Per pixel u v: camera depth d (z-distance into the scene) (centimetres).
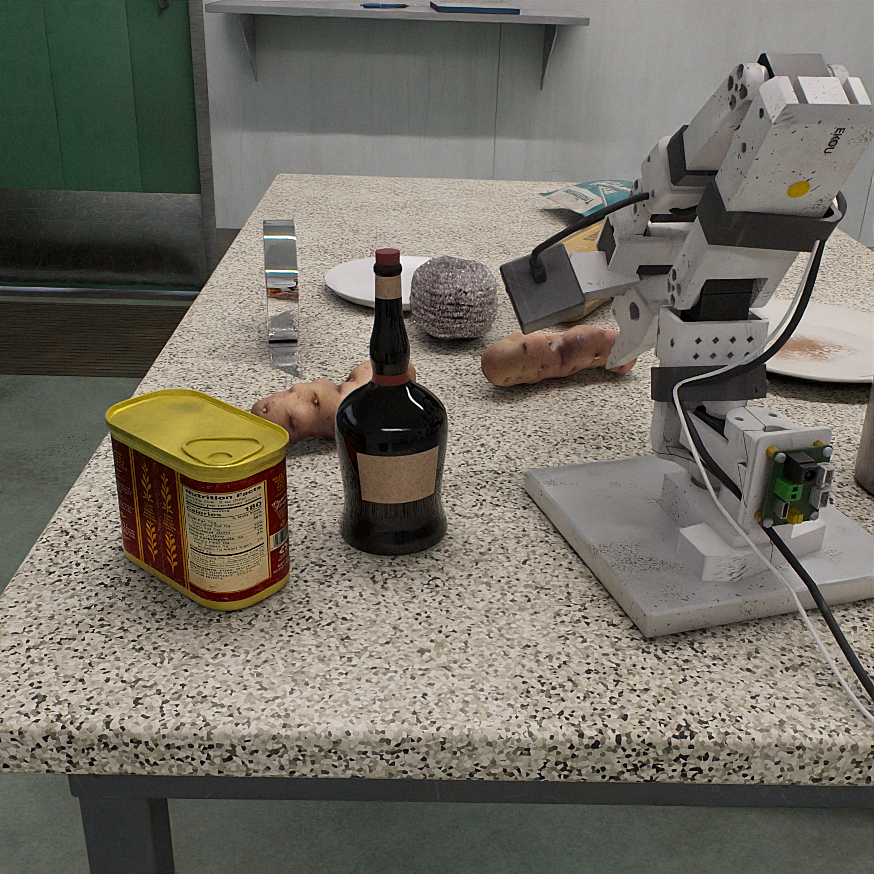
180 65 306.3
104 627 50.1
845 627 52.2
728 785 50.8
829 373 82.5
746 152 47.0
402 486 54.9
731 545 53.0
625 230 61.7
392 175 314.9
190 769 44.7
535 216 131.9
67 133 314.3
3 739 43.8
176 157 317.8
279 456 50.2
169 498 50.5
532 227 126.5
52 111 311.5
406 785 50.5
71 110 311.4
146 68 306.5
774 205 49.3
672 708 46.1
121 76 307.4
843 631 51.9
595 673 48.2
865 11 296.6
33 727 43.8
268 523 51.0
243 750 44.3
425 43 298.8
